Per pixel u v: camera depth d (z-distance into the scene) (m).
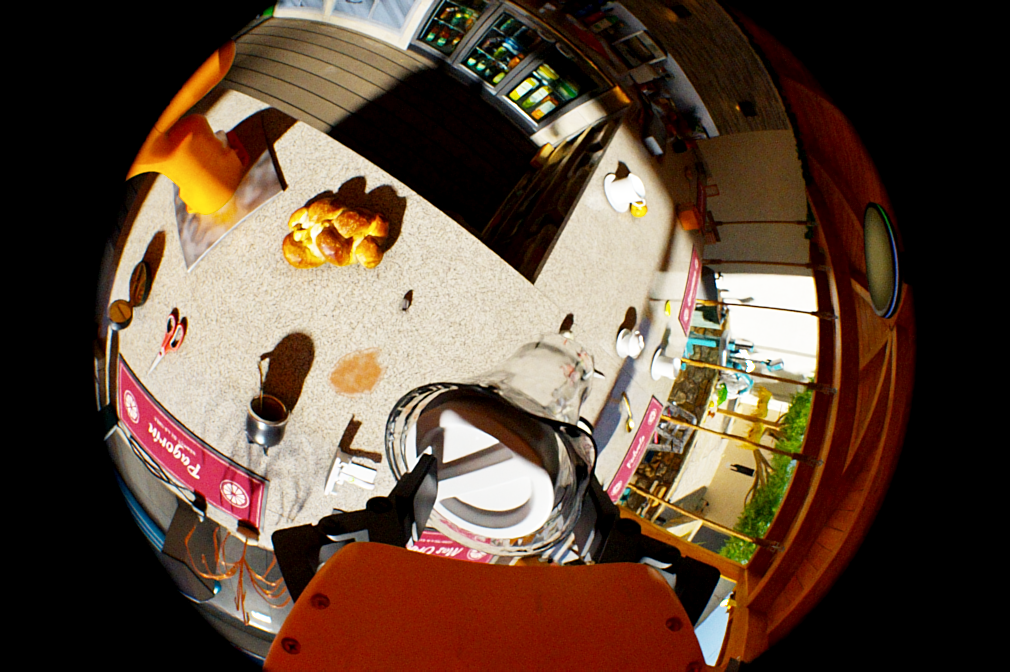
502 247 1.304
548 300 0.711
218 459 0.279
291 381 0.397
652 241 1.006
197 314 0.252
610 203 0.819
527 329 0.685
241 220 0.280
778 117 0.499
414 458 0.126
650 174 0.985
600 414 0.923
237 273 0.304
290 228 0.341
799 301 1.841
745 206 1.590
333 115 0.891
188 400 0.239
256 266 0.328
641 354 1.034
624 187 0.743
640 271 0.961
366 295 0.466
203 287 0.255
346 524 0.066
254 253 0.320
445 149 1.331
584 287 0.783
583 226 0.753
